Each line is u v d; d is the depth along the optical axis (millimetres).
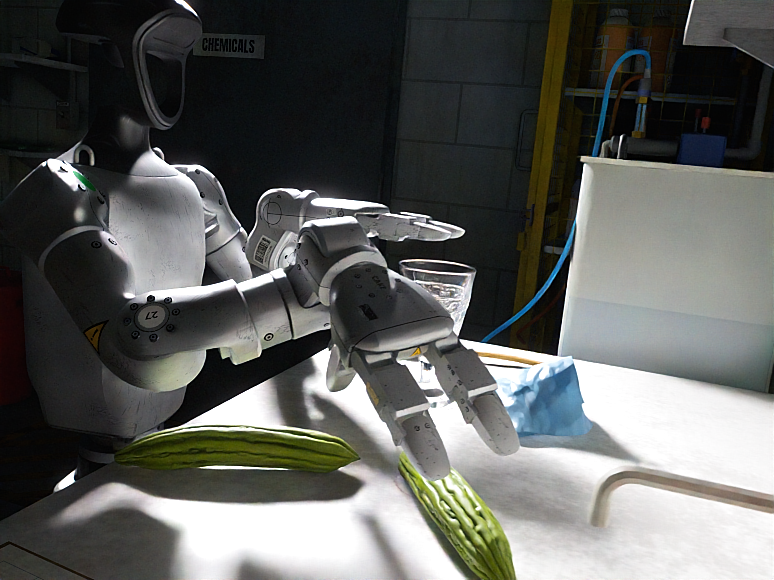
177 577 442
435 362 510
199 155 2731
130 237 710
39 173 631
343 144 2526
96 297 574
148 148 793
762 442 770
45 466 2482
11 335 2923
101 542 472
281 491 563
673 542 540
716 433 785
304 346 2697
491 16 2348
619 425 782
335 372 590
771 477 679
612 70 1256
